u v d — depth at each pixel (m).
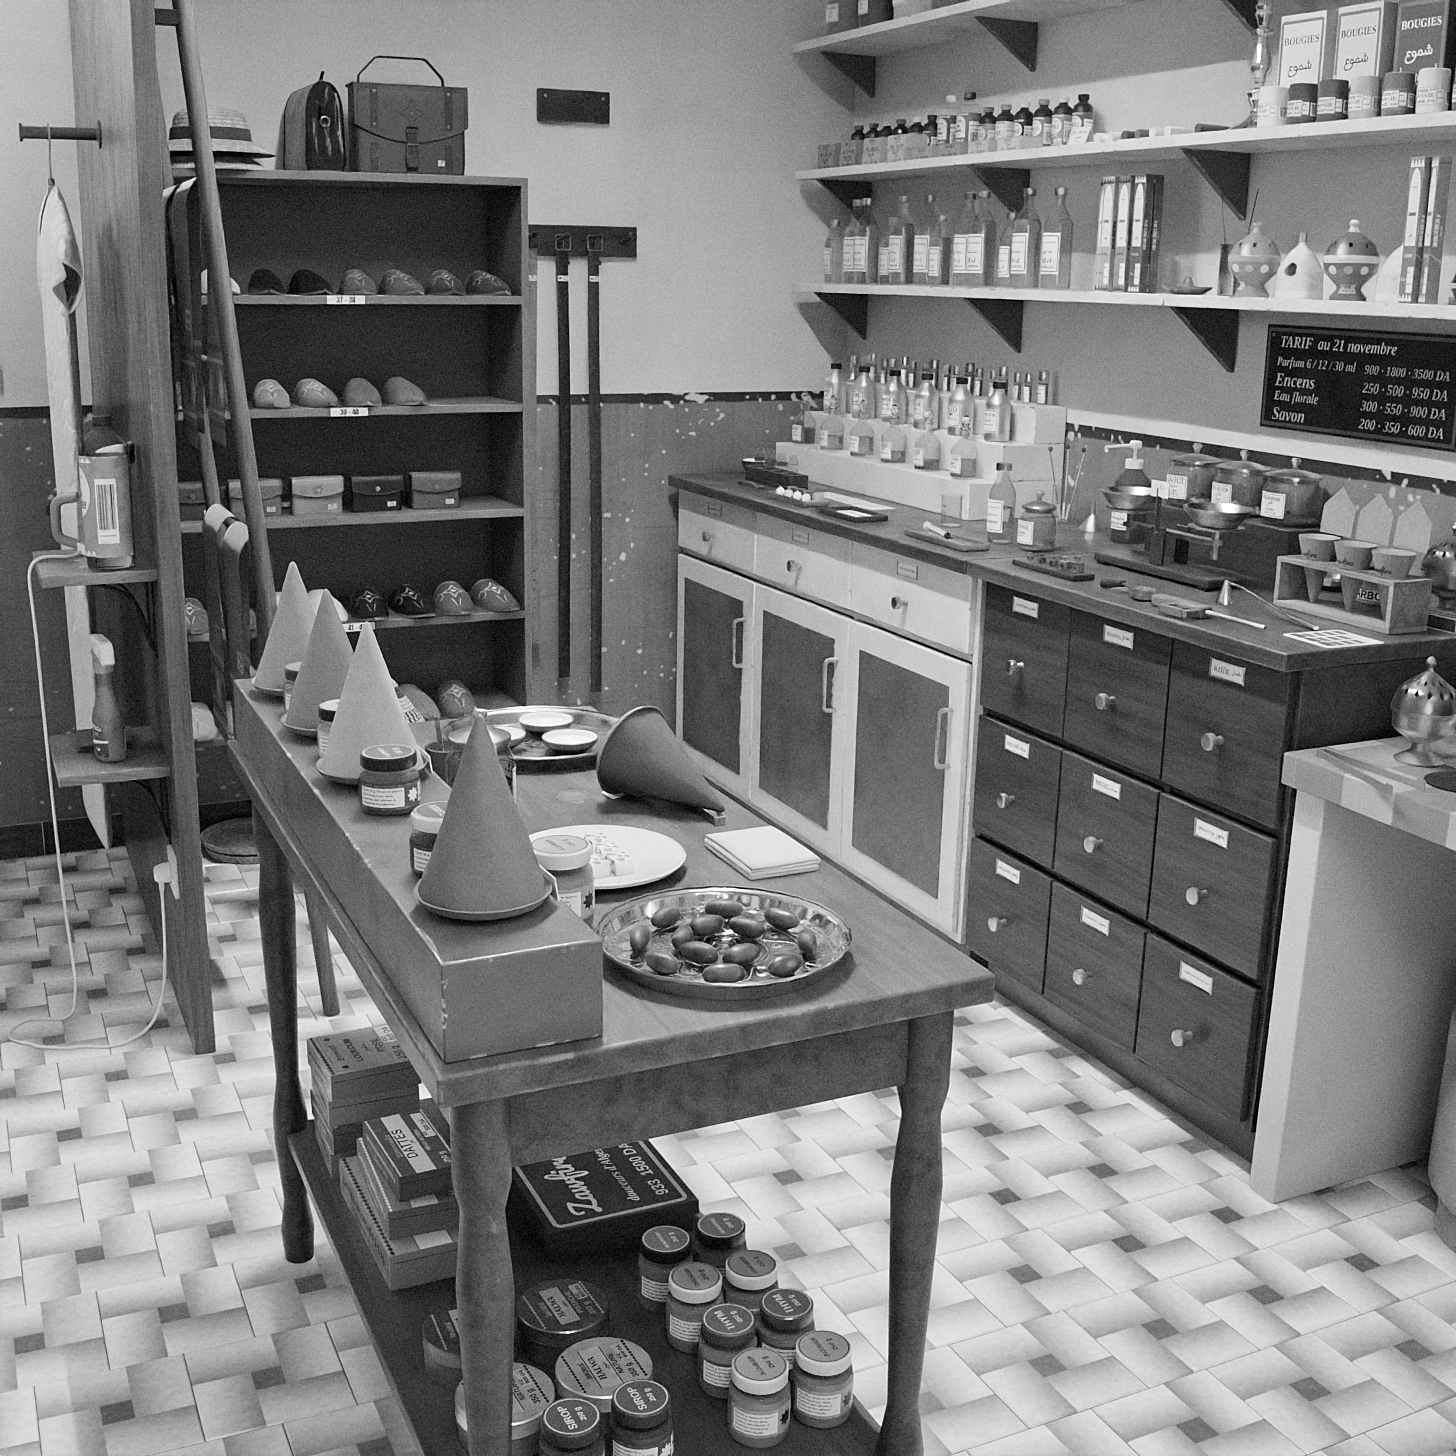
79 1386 2.180
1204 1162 2.815
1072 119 3.647
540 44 4.228
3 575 3.989
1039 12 3.692
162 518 2.876
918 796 3.594
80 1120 2.881
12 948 3.609
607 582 4.670
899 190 4.468
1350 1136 2.724
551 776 2.176
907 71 4.373
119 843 4.262
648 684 4.801
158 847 3.408
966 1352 2.301
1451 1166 2.509
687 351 4.605
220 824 4.326
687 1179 2.745
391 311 4.226
